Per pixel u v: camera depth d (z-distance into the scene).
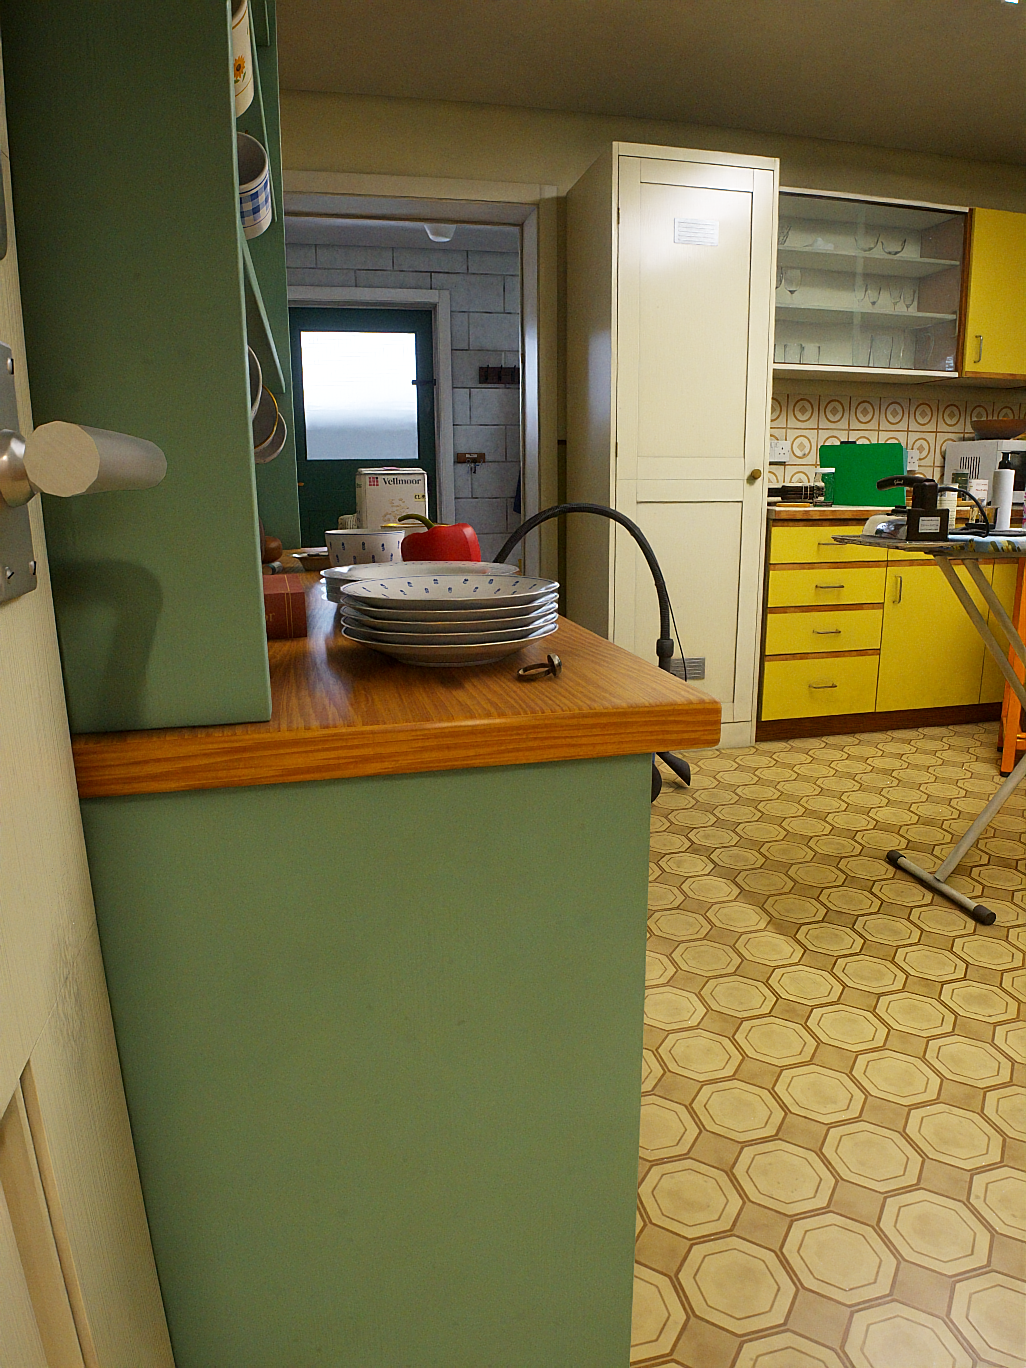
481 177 3.167
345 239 4.889
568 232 3.235
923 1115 1.358
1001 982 1.722
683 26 2.554
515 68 2.837
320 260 4.993
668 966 1.816
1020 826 2.513
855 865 2.280
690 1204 1.198
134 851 0.418
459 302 5.225
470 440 5.424
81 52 0.339
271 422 0.983
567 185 3.243
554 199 3.228
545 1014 0.492
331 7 2.423
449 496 5.455
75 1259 0.316
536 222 3.249
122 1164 0.397
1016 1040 1.536
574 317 3.234
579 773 0.463
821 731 3.440
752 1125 1.350
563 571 3.578
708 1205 1.195
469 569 0.798
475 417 5.400
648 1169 1.265
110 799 0.410
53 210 0.350
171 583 0.395
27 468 0.197
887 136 3.381
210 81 0.353
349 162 3.053
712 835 2.492
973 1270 1.070
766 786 2.887
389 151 3.075
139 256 0.362
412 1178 0.496
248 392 0.391
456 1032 0.481
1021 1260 1.080
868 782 2.910
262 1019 0.453
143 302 0.366
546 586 0.575
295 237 4.820
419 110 3.066
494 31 2.586
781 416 3.641
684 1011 1.657
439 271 5.158
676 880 2.213
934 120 3.206
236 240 0.370
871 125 3.277
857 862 2.298
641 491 3.001
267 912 0.440
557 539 3.526
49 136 0.344
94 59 0.341
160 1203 0.463
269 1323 0.497
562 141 3.202
